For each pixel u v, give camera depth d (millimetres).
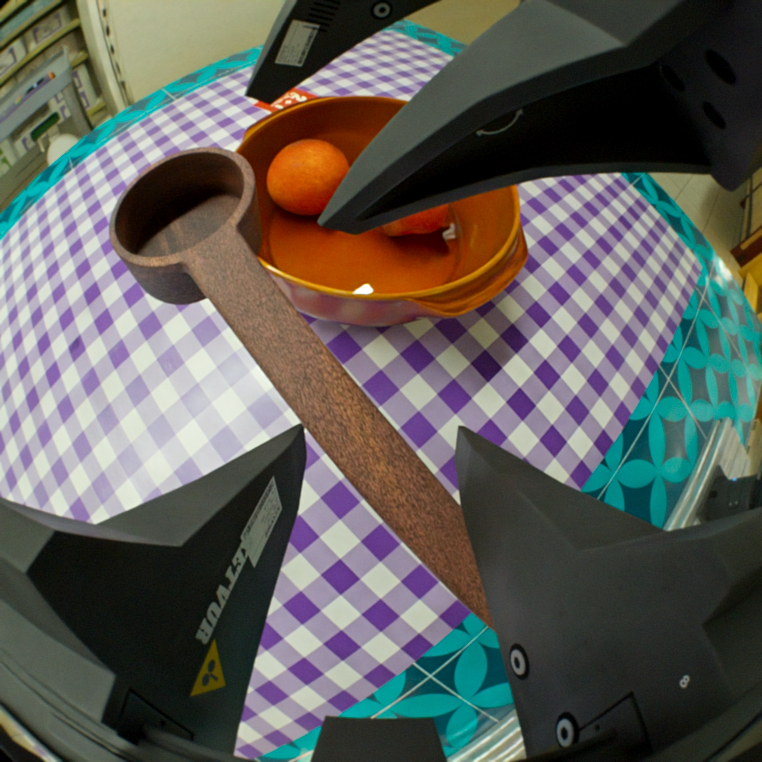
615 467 309
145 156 348
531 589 52
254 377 290
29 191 317
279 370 85
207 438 271
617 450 314
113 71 334
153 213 109
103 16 225
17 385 248
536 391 319
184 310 298
